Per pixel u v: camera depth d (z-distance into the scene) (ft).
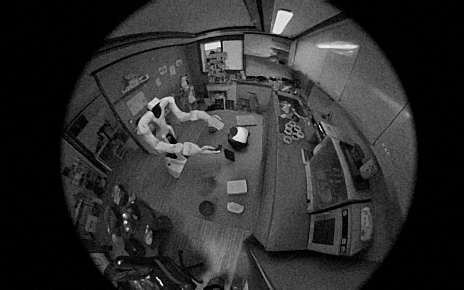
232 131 3.261
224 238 3.711
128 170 5.309
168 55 4.418
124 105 3.139
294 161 2.795
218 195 2.519
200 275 2.401
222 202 2.419
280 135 3.393
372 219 0.441
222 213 2.261
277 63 5.671
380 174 0.691
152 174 5.336
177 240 3.379
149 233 3.186
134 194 4.349
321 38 1.086
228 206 2.273
